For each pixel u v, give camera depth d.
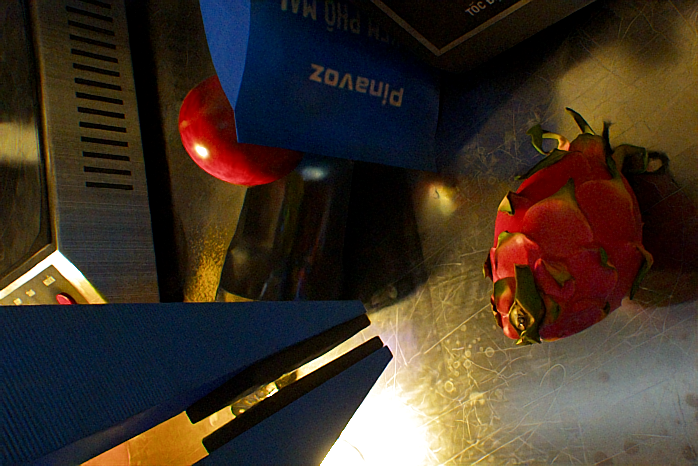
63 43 0.711
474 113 0.434
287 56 0.361
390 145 0.430
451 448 0.443
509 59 0.416
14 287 0.743
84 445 0.056
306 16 0.367
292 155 0.417
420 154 0.449
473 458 0.430
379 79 0.407
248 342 0.074
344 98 0.394
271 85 0.360
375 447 0.493
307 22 0.367
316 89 0.379
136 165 0.728
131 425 0.062
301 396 0.081
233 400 0.080
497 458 0.417
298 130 0.380
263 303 0.081
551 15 0.363
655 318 0.349
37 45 0.696
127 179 0.716
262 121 0.363
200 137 0.397
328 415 0.080
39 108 0.690
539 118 0.400
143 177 0.729
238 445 0.064
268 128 0.365
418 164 0.445
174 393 0.061
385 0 0.357
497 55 0.423
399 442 0.476
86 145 0.697
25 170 0.706
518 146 0.410
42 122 0.685
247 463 0.064
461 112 0.442
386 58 0.407
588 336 0.375
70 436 0.050
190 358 0.065
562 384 0.386
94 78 0.723
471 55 0.394
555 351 0.389
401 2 0.357
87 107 0.709
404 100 0.426
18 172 0.720
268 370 0.078
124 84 0.745
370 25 0.398
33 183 0.689
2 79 0.758
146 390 0.059
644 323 0.353
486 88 0.428
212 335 0.070
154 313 0.065
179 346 0.065
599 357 0.370
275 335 0.080
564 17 0.371
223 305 0.074
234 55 0.358
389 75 0.412
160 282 0.734
